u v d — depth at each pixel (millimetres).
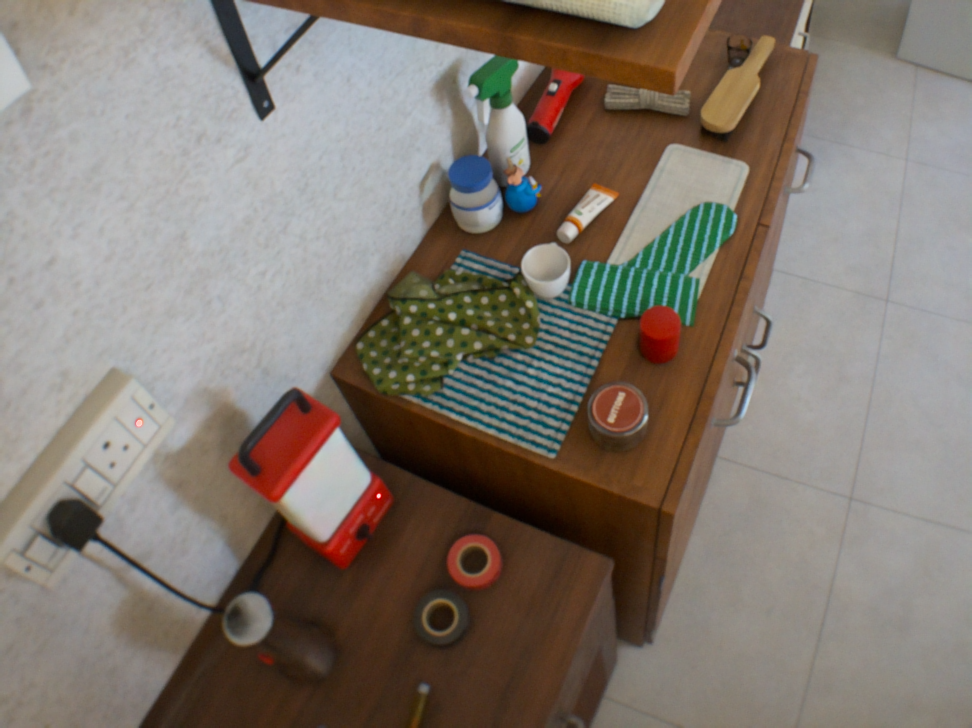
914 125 2525
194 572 730
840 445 1709
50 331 518
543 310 982
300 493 689
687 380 902
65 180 510
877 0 3108
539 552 825
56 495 510
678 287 994
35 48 463
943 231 2175
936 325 1936
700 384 897
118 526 614
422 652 741
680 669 1364
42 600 533
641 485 806
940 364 1848
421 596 788
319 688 708
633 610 1179
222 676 712
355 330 964
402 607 778
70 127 505
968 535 1515
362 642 748
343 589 792
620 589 1105
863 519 1570
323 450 708
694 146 1205
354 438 1018
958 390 1788
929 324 1940
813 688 1315
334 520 762
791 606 1443
